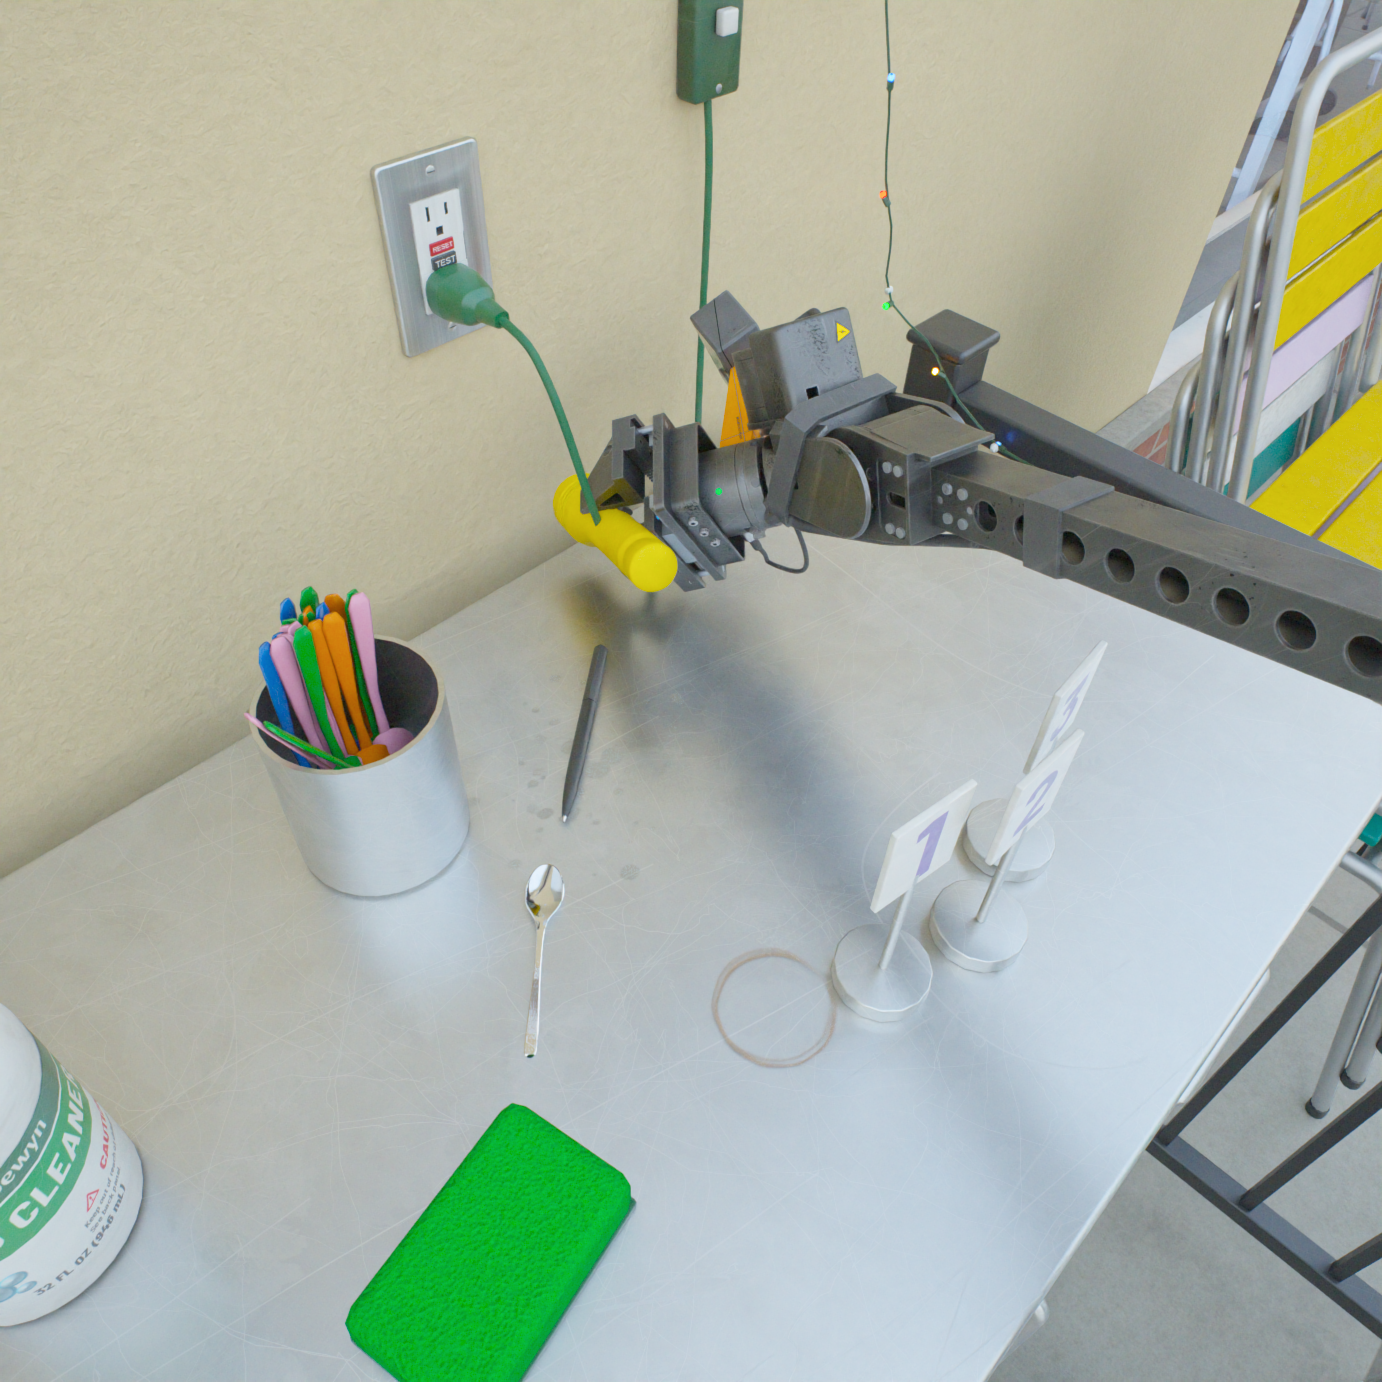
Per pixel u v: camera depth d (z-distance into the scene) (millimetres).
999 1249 481
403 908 589
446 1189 459
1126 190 1298
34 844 664
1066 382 1494
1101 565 473
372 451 689
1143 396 1777
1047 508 486
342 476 683
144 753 687
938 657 734
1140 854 629
